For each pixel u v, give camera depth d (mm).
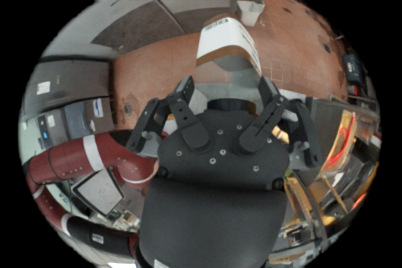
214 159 52
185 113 65
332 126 190
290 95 317
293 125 71
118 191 298
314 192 299
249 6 353
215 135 60
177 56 1073
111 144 196
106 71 1116
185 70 1139
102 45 590
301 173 348
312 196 215
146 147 71
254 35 741
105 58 1014
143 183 304
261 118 54
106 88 1249
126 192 1824
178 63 1114
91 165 149
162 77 1229
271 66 885
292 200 318
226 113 67
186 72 1148
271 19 492
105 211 208
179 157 57
